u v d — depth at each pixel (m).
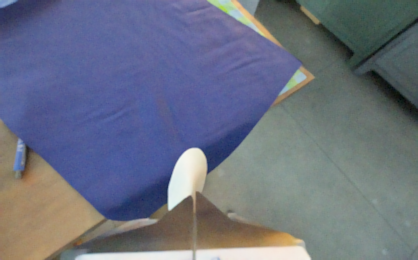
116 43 0.297
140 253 0.058
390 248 0.938
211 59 0.304
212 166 0.262
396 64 1.126
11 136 0.231
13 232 0.196
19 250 0.191
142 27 0.314
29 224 0.200
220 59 0.306
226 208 0.931
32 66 0.268
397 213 1.007
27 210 0.204
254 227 0.075
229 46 0.318
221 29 0.331
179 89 0.277
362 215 0.985
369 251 0.924
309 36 1.447
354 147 1.129
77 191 0.214
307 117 1.174
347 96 1.267
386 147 1.151
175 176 0.156
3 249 0.190
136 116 0.255
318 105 1.216
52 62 0.274
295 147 1.091
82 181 0.219
